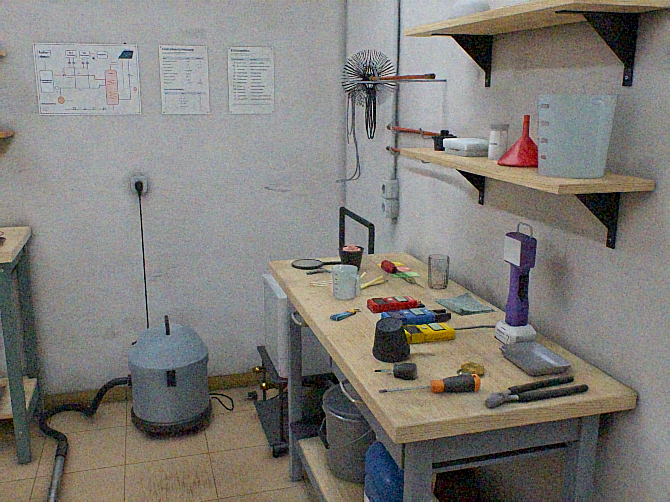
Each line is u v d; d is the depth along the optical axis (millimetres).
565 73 1565
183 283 3193
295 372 2469
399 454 1394
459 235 2141
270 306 2775
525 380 1444
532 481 1812
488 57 1888
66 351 3113
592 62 1470
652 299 1338
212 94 3035
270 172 3191
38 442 2850
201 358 2874
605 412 1378
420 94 2367
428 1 2257
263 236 3252
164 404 2819
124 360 3198
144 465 2679
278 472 2633
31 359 3010
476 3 1702
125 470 2644
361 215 3089
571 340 1605
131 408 2973
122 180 3011
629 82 1355
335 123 3224
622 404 1385
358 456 2109
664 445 1332
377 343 1536
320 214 3308
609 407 1377
